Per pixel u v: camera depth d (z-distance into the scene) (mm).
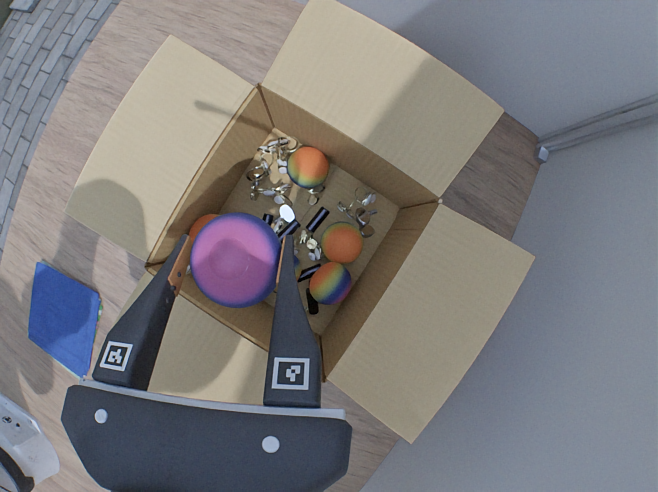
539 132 453
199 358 296
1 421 403
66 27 1079
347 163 406
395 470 438
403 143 297
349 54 270
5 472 319
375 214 457
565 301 306
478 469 293
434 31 373
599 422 191
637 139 262
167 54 264
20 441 393
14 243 438
